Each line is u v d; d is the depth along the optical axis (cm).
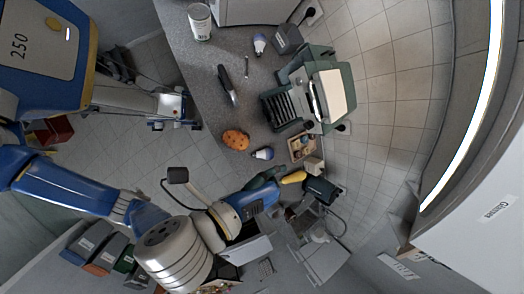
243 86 36.3
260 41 28.7
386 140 27.4
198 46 24.5
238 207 13.0
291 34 31.5
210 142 115.8
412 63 10.2
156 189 96.6
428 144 14.0
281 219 68.8
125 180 74.7
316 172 54.0
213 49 27.1
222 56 29.4
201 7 13.9
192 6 12.8
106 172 60.2
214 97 33.2
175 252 5.3
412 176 20.8
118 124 60.6
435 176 9.6
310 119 24.4
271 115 39.4
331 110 19.2
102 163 56.3
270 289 109.0
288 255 157.1
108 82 17.6
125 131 66.5
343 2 12.8
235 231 10.9
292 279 115.0
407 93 15.1
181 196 113.8
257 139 45.0
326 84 16.8
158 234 6.1
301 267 128.5
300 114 41.1
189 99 92.5
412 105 15.1
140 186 85.7
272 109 41.4
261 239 75.7
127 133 68.2
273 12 23.2
